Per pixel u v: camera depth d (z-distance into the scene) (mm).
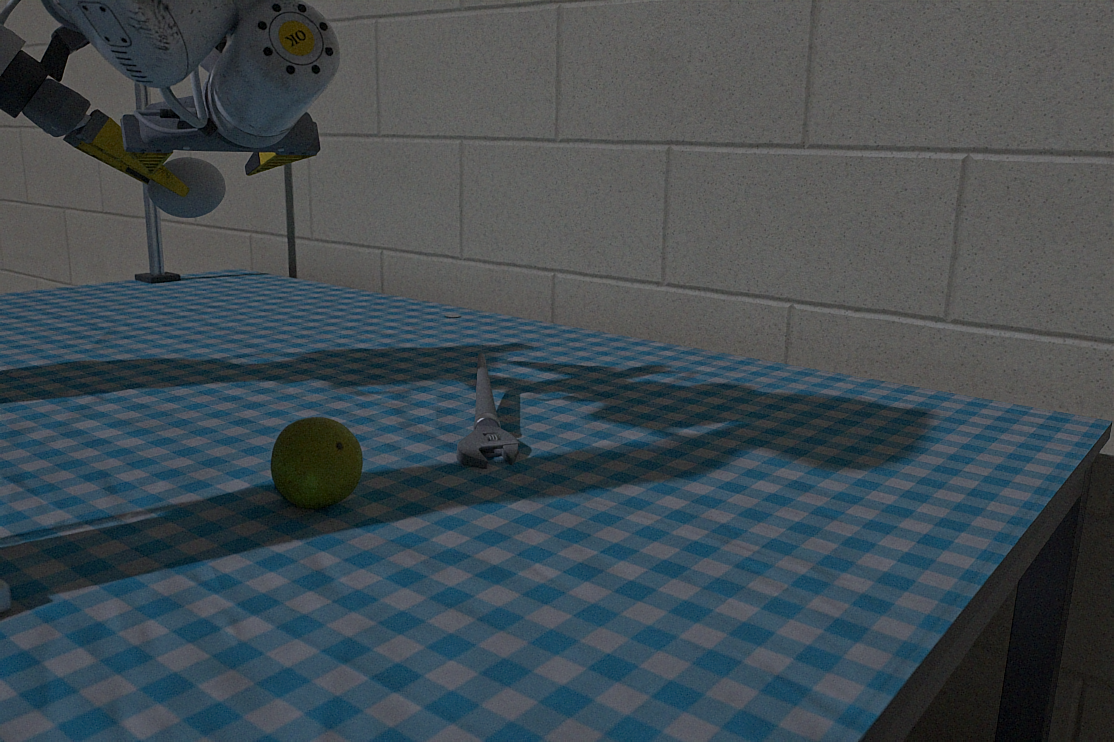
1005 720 1069
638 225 1403
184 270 2171
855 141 1186
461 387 1077
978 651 1205
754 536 689
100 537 664
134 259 2297
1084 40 1018
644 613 574
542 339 1340
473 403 1014
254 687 489
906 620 573
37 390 1027
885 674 514
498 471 811
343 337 1325
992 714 1209
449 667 512
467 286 1637
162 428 907
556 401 1029
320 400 1013
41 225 2561
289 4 680
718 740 455
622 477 803
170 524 688
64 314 1443
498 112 1527
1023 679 1048
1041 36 1042
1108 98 1014
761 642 544
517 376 1132
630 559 647
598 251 1455
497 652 528
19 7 2423
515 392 1061
